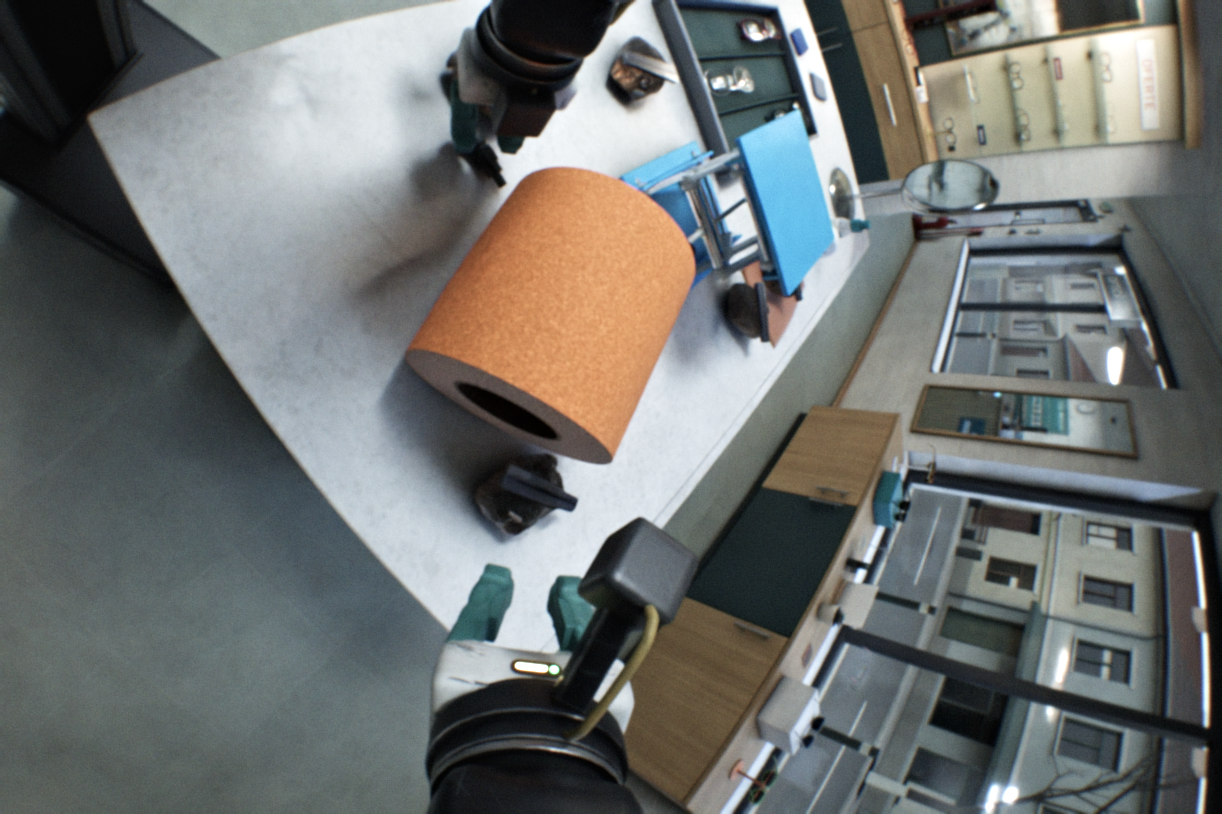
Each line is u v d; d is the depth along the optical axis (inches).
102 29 15.09
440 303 11.23
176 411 32.23
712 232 17.21
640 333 11.52
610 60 17.83
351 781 43.62
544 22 7.85
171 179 8.70
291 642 39.74
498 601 8.78
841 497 79.56
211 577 34.61
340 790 42.64
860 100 73.82
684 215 20.44
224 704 34.79
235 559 36.16
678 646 69.14
